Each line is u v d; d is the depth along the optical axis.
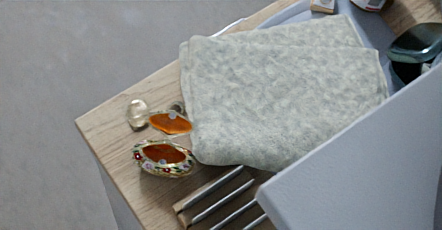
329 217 0.290
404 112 0.311
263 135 0.732
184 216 0.713
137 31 1.892
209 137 0.721
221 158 0.718
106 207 1.698
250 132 0.731
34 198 1.693
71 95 1.806
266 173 0.760
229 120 0.738
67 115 1.783
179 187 0.747
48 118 1.776
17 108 1.781
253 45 0.786
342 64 0.787
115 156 0.755
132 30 1.892
